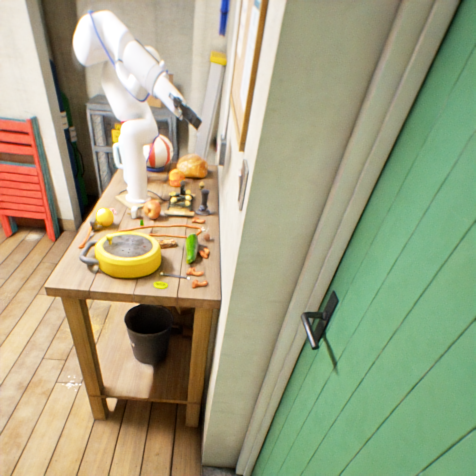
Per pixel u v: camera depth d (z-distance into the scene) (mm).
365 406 617
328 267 776
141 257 1158
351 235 727
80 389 1893
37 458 1592
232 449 1473
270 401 1150
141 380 1668
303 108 618
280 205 730
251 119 785
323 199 718
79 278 1178
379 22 548
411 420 500
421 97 557
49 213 3018
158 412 1795
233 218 979
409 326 518
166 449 1639
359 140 619
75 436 1678
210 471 1566
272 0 656
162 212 1629
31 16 2420
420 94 561
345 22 549
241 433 1377
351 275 708
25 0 2343
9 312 2374
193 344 1313
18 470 1550
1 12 2377
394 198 591
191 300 1126
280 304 909
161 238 1431
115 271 1162
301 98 609
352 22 549
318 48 568
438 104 517
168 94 1129
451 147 479
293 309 879
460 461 417
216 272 1245
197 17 2305
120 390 1617
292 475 978
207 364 1670
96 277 1188
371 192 667
